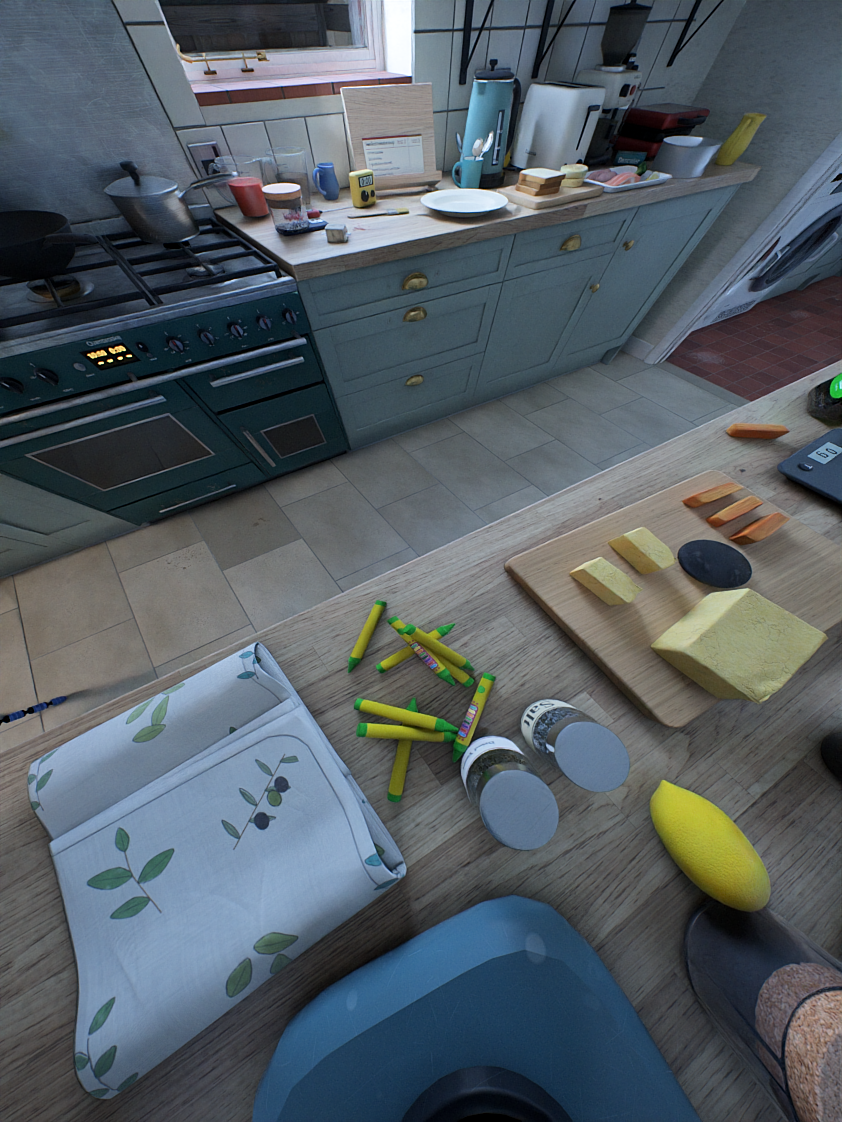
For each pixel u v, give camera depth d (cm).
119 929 20.6
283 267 78.5
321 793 23.8
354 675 29.5
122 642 114.9
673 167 104.0
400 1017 17.5
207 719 26.2
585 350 170.5
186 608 121.1
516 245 97.7
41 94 66.5
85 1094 18.4
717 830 20.6
